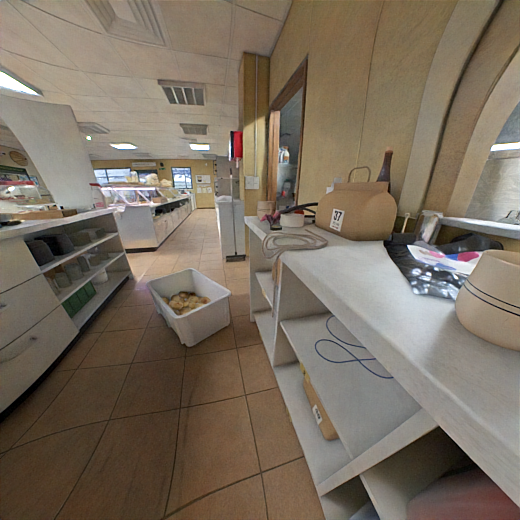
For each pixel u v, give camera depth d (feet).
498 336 0.451
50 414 2.075
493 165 1.535
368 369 1.574
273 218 2.421
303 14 3.173
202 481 1.603
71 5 3.873
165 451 1.819
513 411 0.320
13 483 1.634
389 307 0.702
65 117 3.508
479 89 1.153
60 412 2.100
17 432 1.927
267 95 5.833
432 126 1.461
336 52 2.500
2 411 2.019
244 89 5.572
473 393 0.350
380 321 0.622
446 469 0.896
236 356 3.321
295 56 3.730
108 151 18.348
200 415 2.265
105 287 4.804
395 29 1.652
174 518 1.418
